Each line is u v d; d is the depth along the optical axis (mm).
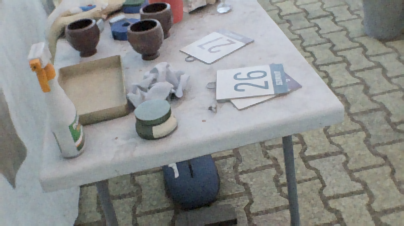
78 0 1439
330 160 1879
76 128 895
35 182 1336
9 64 1386
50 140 975
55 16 1432
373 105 2128
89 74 1177
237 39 1212
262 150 1992
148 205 1823
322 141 1979
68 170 889
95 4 1418
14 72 1406
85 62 1176
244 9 1369
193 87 1061
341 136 1986
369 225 1591
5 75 1310
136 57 1221
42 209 1352
